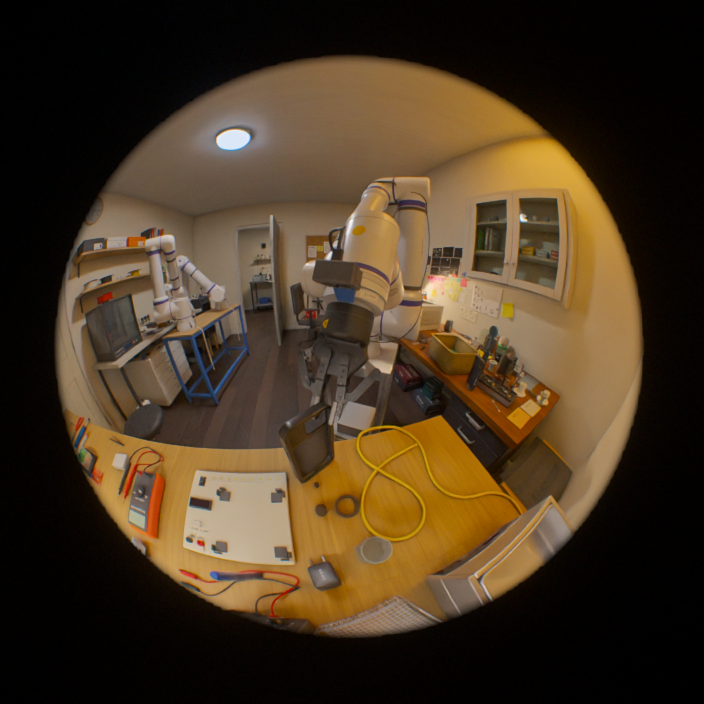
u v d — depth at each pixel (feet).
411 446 1.127
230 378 6.175
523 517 0.324
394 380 6.558
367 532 0.616
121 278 2.537
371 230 0.758
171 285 4.062
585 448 0.957
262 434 4.100
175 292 3.935
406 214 1.865
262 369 6.937
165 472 0.647
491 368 2.639
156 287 2.907
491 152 1.773
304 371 0.847
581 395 1.351
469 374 2.375
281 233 8.652
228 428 4.066
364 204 1.618
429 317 4.460
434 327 4.678
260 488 0.771
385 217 0.778
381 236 0.766
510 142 1.097
